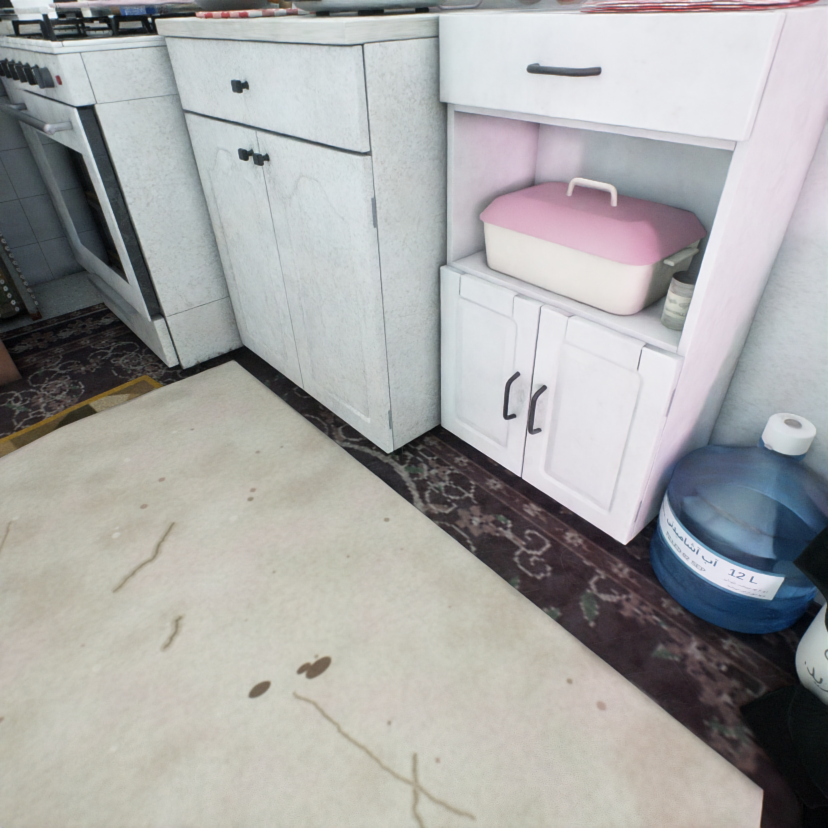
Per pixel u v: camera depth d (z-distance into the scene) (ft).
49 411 5.000
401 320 3.644
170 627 3.204
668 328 2.811
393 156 3.052
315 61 2.888
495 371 3.624
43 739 2.732
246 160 3.747
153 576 3.493
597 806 2.440
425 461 4.312
